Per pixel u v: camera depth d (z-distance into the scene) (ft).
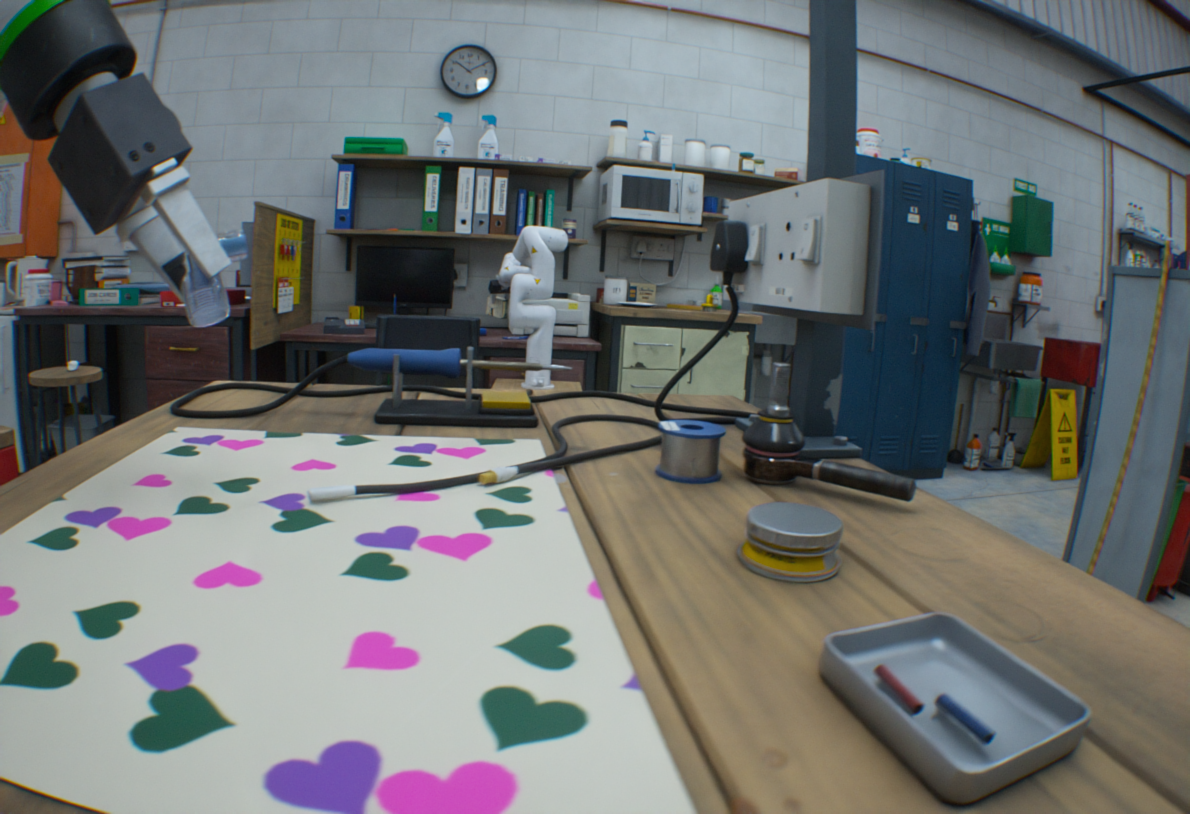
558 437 2.030
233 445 1.684
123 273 9.172
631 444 1.988
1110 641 0.822
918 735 0.596
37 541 0.897
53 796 0.390
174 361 7.439
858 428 11.285
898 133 12.208
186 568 0.941
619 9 10.791
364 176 10.453
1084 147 13.318
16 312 6.761
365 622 0.877
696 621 0.972
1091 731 0.611
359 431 1.997
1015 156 12.888
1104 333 6.299
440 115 10.241
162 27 9.146
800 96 11.690
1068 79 12.946
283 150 10.085
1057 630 0.885
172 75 9.378
